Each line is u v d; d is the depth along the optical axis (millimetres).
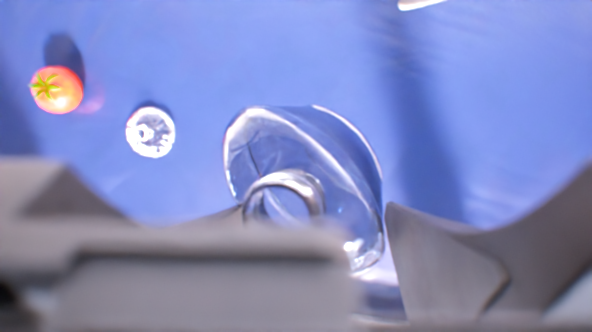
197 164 444
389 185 436
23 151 453
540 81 409
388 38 411
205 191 448
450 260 84
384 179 435
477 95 415
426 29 407
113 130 443
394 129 426
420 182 433
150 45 426
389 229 146
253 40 419
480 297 69
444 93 417
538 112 414
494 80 412
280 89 425
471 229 88
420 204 437
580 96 409
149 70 430
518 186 428
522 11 399
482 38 405
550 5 396
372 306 460
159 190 451
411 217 114
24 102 444
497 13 401
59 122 445
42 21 428
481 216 436
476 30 405
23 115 446
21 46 433
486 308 69
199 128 437
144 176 450
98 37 427
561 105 412
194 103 433
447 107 419
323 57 418
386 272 452
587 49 401
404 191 436
